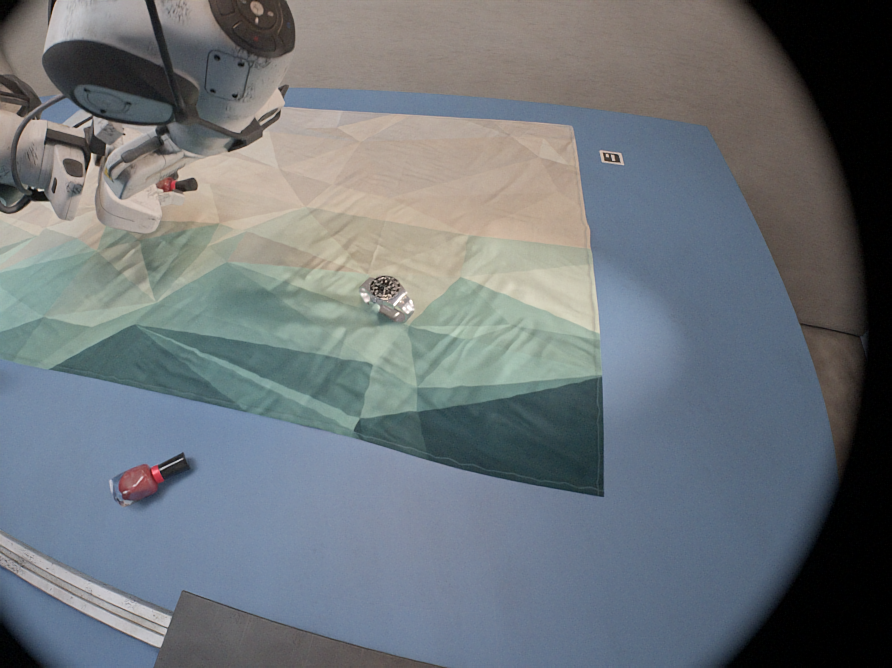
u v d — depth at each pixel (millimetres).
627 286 577
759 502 391
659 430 450
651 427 453
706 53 853
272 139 858
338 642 322
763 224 1146
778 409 451
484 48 990
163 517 421
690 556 370
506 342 531
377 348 535
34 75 1295
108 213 509
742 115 933
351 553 396
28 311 607
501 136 822
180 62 270
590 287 578
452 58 1028
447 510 416
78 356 551
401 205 705
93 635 351
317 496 430
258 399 500
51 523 417
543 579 372
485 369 509
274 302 590
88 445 472
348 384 506
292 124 892
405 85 1112
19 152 441
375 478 439
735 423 447
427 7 944
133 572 388
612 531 392
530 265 608
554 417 467
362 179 755
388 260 629
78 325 584
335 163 790
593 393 482
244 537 408
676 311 547
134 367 536
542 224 648
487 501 419
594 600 357
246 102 320
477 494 423
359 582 380
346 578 383
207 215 717
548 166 754
